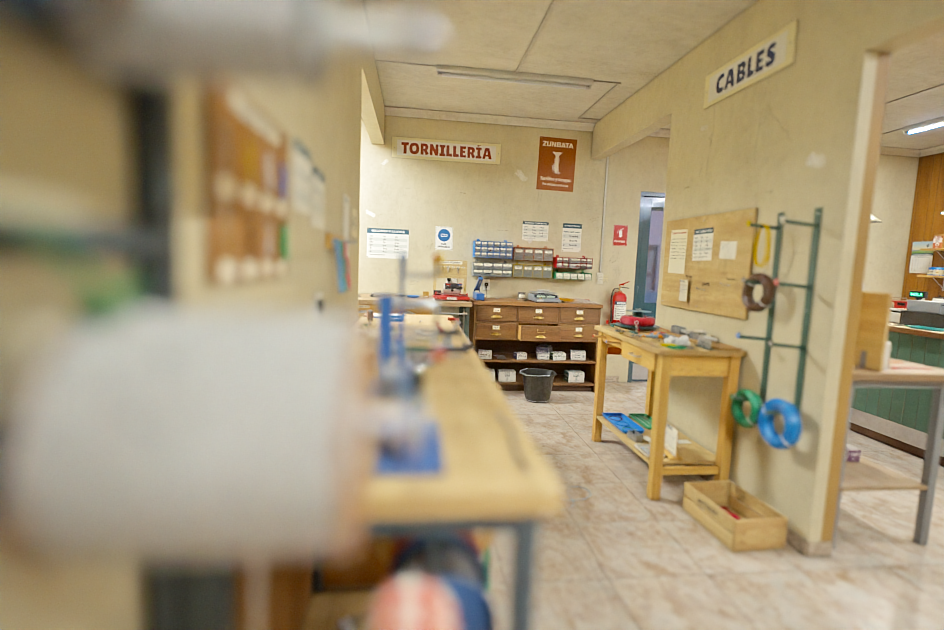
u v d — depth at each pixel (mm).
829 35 2183
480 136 4993
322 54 474
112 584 588
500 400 1406
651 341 2877
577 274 5120
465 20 3019
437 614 644
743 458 2667
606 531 2372
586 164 5160
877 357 2243
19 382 441
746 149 2715
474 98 4455
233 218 910
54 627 493
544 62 3597
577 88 3892
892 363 2469
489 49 3416
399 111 4839
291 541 421
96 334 421
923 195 5576
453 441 1072
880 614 1866
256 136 1025
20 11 397
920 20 1785
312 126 1612
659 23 2956
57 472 373
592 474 3015
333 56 1959
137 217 604
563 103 4490
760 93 2615
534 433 3702
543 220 5166
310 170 1581
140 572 649
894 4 1885
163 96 597
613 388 5179
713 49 3049
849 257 2094
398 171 4928
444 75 3748
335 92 2028
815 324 2214
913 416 3551
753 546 2252
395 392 892
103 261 554
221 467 387
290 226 1368
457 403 1359
